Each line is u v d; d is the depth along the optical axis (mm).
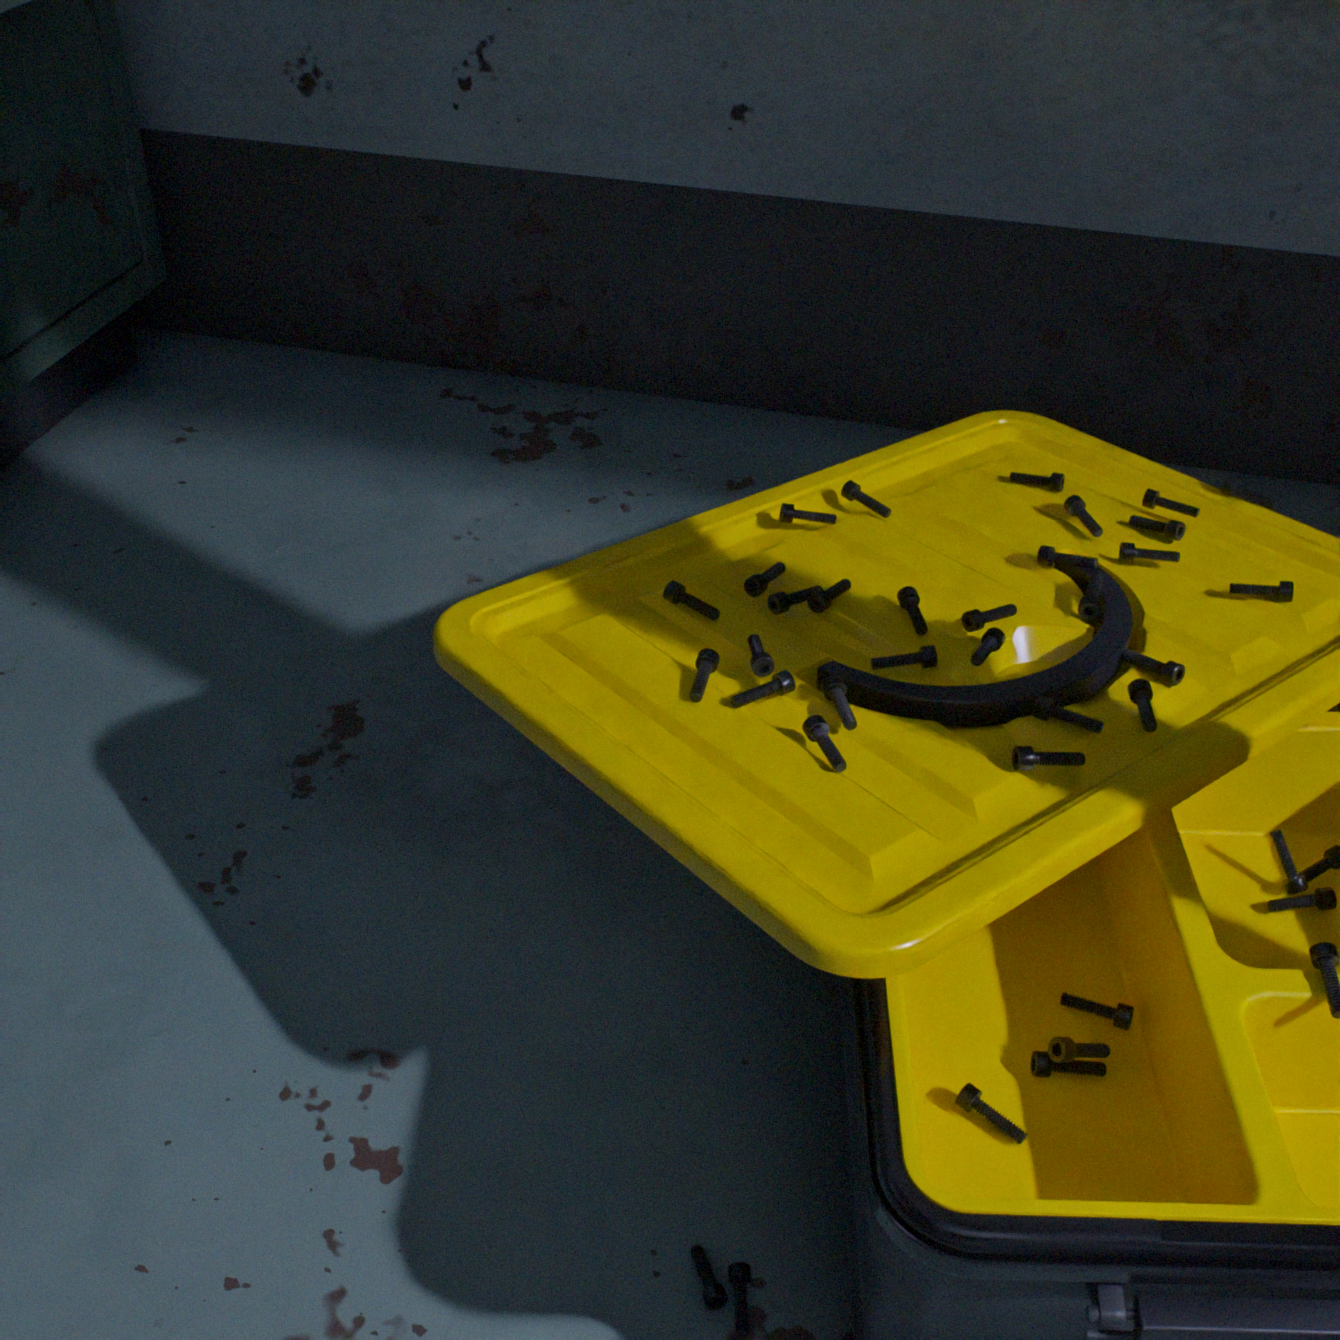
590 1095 593
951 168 929
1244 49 853
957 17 880
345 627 838
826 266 984
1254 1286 384
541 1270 534
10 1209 548
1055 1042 482
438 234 1037
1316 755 561
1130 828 476
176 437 1005
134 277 1021
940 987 518
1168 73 870
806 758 498
